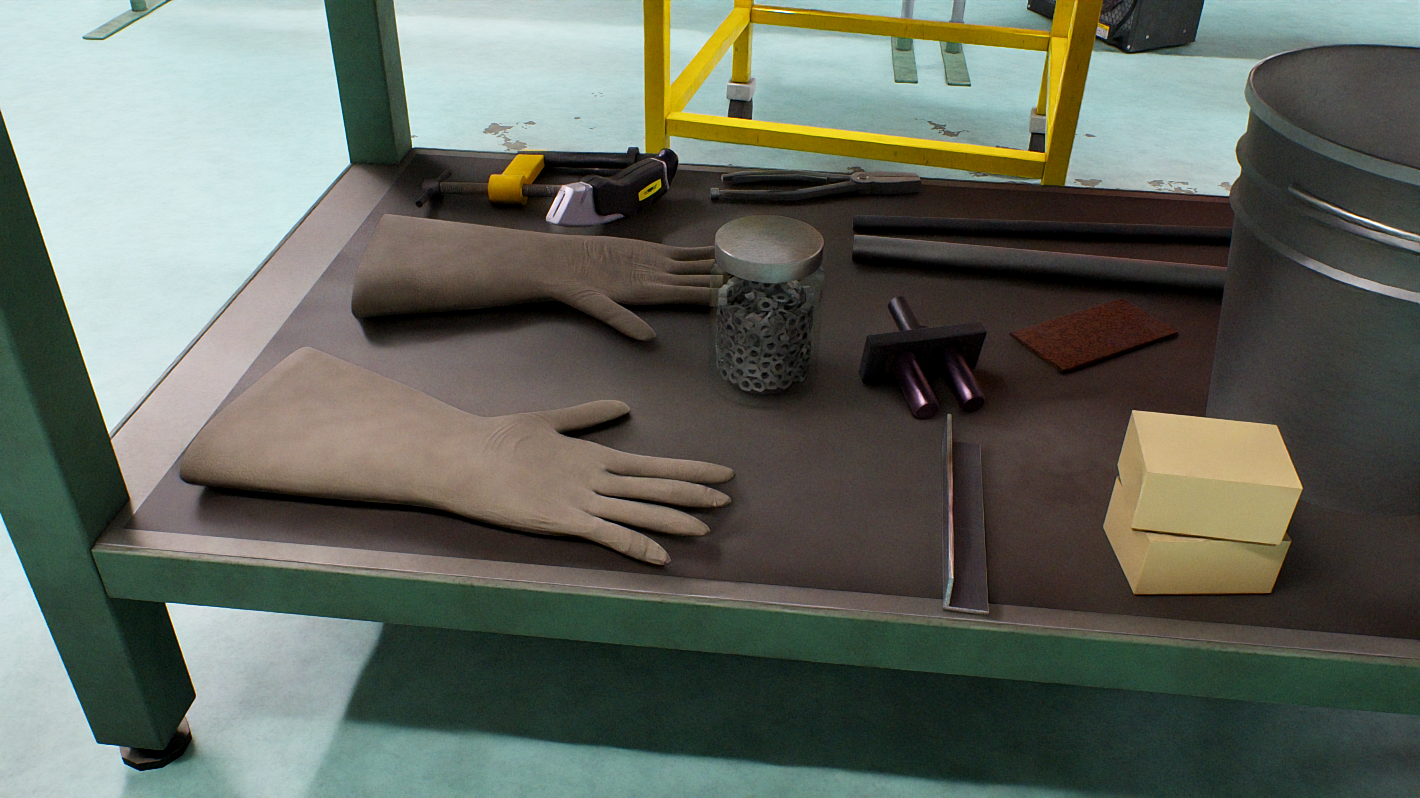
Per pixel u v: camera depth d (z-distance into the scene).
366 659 0.903
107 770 0.813
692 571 0.687
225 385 0.838
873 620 0.660
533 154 1.153
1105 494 0.755
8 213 0.601
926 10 2.360
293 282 0.963
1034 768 0.831
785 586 0.679
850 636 0.668
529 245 0.953
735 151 1.742
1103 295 0.972
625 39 2.168
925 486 0.758
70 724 0.845
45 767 0.814
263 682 0.882
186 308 1.334
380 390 0.778
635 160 1.138
